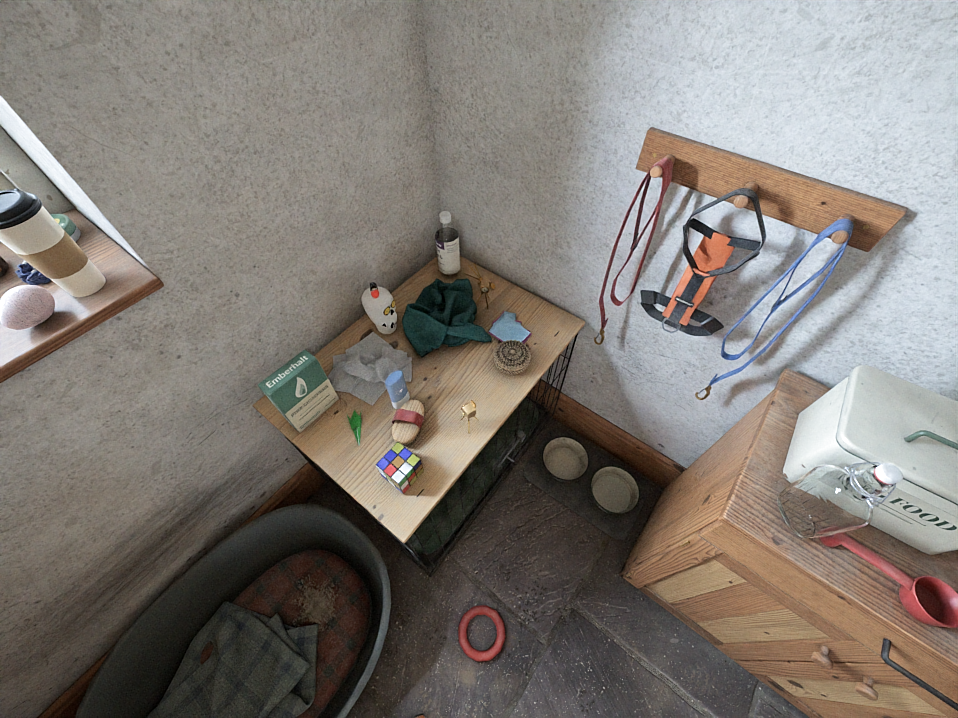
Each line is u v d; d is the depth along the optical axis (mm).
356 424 1064
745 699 1237
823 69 610
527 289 1360
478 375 1154
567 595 1396
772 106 673
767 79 655
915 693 766
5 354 656
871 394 693
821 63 607
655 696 1242
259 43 724
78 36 555
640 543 1394
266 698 1160
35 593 908
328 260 1094
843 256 748
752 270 866
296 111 833
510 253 1297
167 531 1122
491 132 1045
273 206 896
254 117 777
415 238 1336
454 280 1371
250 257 913
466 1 869
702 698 1239
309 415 1046
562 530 1516
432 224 1370
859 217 682
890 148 620
